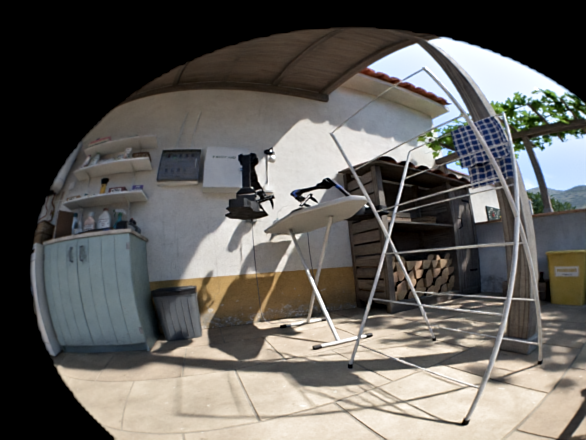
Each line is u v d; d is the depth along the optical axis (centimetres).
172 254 152.2
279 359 104.9
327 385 78.0
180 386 71.6
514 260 54.5
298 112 196.9
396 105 265.3
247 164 114.6
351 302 228.2
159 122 131.1
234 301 175.7
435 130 229.3
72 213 88.3
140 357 96.6
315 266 210.1
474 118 85.8
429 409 57.6
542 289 179.8
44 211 74.9
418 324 152.9
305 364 98.3
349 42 100.8
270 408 62.0
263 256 187.4
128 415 42.2
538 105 133.5
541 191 196.9
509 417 45.8
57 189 74.2
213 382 78.2
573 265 145.0
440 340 117.6
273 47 97.7
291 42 92.0
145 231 141.0
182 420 49.1
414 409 58.6
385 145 251.8
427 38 73.3
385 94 244.2
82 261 86.5
